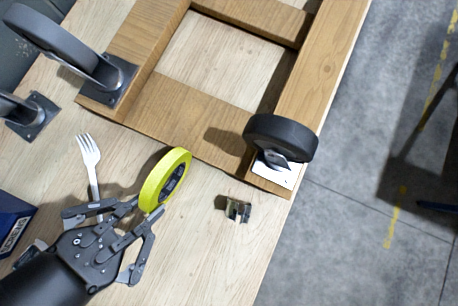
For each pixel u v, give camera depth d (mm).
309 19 384
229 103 354
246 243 337
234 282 327
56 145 366
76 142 367
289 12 386
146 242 227
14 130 366
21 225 328
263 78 389
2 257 320
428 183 1240
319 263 1160
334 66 332
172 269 330
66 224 202
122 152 364
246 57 397
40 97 378
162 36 347
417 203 1216
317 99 322
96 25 409
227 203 316
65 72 391
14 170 358
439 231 1191
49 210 346
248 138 231
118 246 205
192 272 329
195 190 352
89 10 415
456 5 1463
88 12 415
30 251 319
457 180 1243
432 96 1340
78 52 241
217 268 330
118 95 318
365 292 1134
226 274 329
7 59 362
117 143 367
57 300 147
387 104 1329
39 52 405
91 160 354
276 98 382
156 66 393
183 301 322
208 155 338
